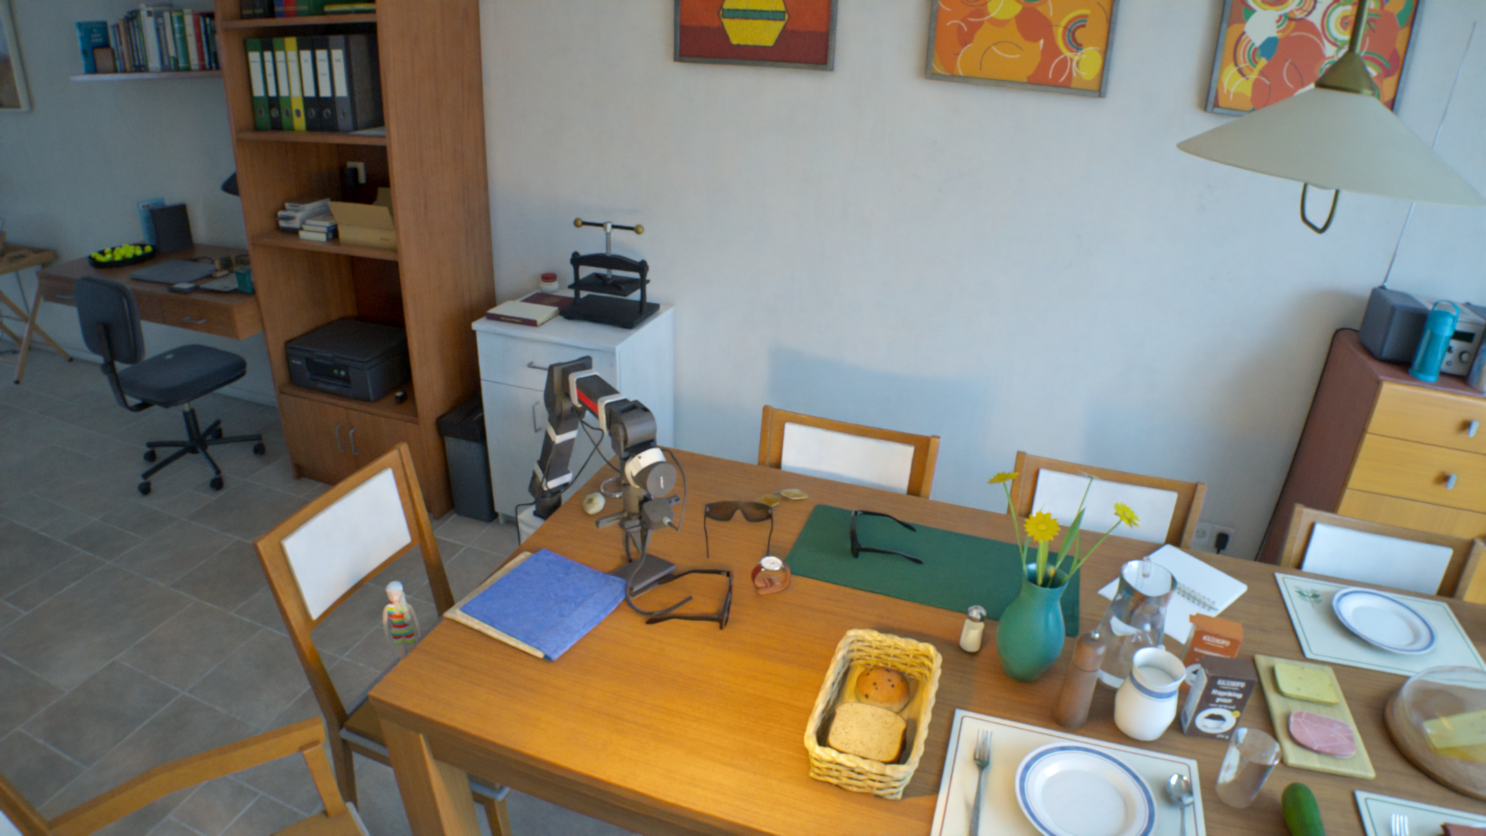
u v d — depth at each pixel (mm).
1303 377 2403
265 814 1871
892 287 2716
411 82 2530
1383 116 915
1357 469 2032
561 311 2787
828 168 2626
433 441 2998
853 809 1148
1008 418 2767
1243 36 2076
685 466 2023
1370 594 1595
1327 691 1334
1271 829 1108
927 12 2347
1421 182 850
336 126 2647
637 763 1206
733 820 1124
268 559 1456
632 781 1175
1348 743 1227
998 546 1763
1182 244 2376
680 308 2988
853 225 2675
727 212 2790
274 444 3555
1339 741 1232
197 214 3583
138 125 3496
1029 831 1111
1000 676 1407
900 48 2412
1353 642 1485
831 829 1116
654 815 1179
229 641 2409
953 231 2582
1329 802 1148
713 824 1139
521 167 2962
